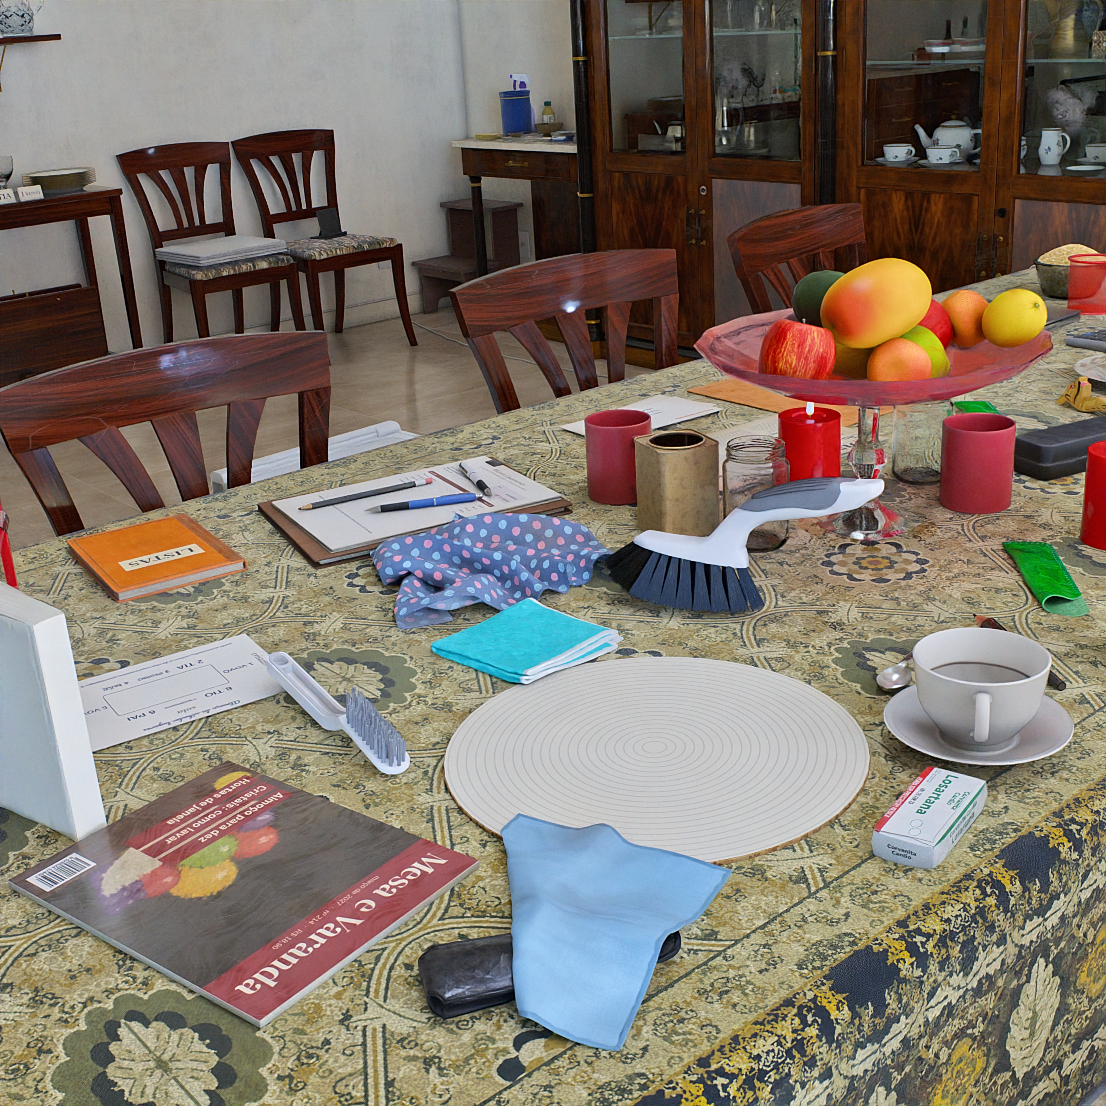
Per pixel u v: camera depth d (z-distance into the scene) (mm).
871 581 1436
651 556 1383
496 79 6473
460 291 2363
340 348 6159
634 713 1191
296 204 6099
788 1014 825
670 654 1304
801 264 2928
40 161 5483
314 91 6172
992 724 1060
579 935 879
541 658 1290
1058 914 986
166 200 5856
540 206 6432
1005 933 939
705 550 1360
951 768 1084
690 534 1577
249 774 1127
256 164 6079
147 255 5861
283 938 921
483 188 6769
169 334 5870
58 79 5450
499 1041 825
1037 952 981
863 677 1237
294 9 6016
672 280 2631
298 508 1692
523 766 1119
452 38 6563
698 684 1235
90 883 994
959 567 1456
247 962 899
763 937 902
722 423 2002
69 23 5424
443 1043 827
